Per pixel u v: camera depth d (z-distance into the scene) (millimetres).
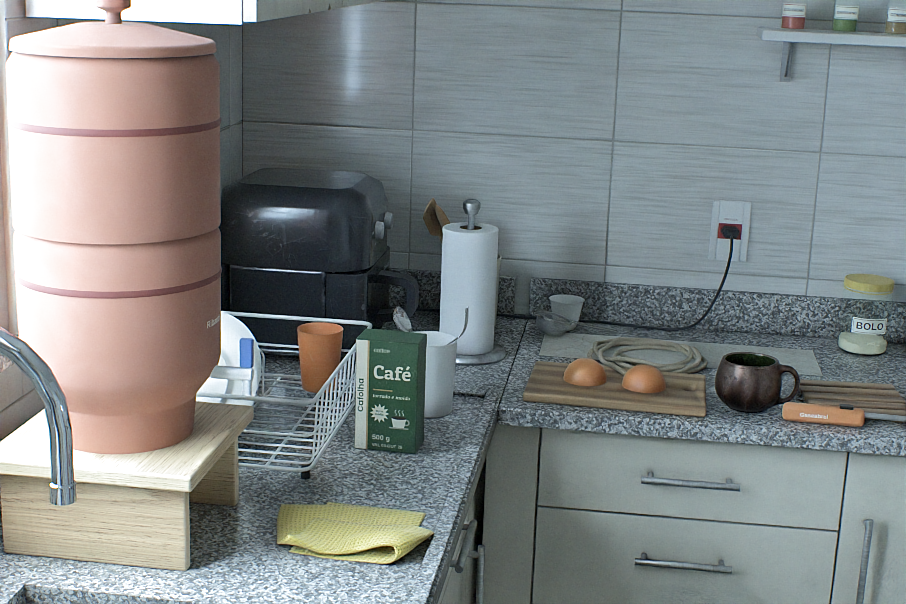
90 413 1589
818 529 2240
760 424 2186
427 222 2561
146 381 1561
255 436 1992
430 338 2210
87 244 1512
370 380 1986
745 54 2618
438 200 2773
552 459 2268
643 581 2299
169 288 1548
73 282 1520
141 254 1521
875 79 2595
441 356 2134
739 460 2223
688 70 2640
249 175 2476
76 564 1611
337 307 2381
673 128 2671
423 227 2791
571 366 2316
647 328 2721
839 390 2328
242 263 2387
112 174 1489
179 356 1579
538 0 2648
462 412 2193
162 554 1601
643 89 2661
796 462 2210
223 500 1795
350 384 2112
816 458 2204
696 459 2233
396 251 2813
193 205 1553
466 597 2285
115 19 1555
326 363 2171
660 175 2698
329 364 2175
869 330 2569
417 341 1971
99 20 2017
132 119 1480
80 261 1512
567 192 2732
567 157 2715
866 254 2679
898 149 2621
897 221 2655
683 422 2186
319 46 2729
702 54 2629
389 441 2004
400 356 1969
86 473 1565
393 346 1967
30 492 1606
